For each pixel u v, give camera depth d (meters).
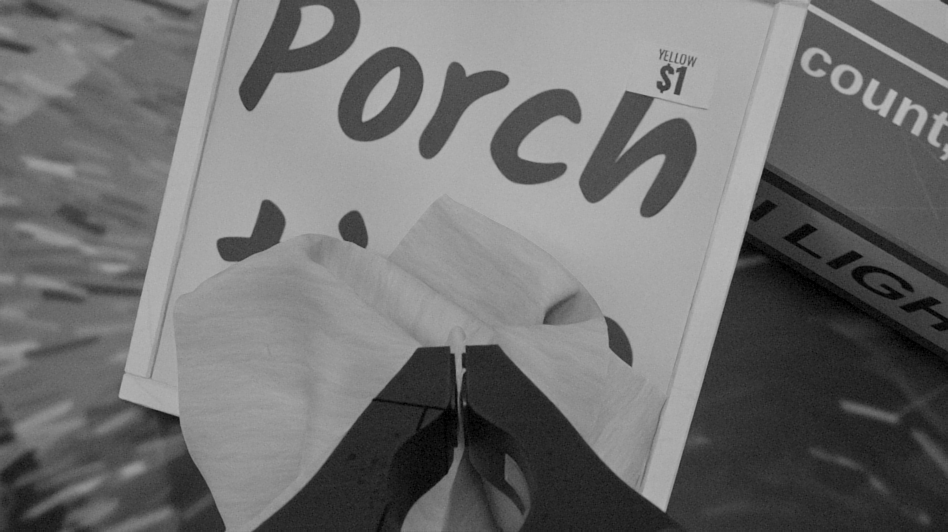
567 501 0.149
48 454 0.288
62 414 0.292
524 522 0.145
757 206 0.289
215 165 0.275
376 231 0.268
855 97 0.270
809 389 0.306
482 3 0.260
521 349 0.208
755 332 0.311
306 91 0.270
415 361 0.186
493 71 0.261
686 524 0.291
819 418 0.303
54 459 0.287
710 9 0.251
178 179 0.274
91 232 0.310
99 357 0.298
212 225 0.276
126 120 0.324
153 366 0.280
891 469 0.299
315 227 0.271
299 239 0.255
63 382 0.295
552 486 0.152
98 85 0.327
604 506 0.148
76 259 0.307
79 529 0.281
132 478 0.287
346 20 0.267
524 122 0.260
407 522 0.222
